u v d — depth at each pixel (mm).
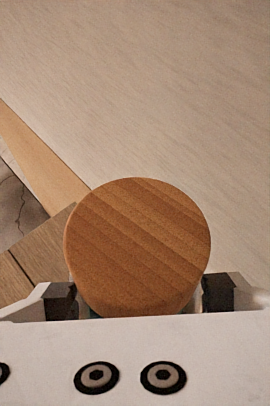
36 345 69
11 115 757
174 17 185
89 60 296
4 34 443
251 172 214
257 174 210
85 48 288
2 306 486
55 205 1140
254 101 176
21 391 56
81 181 604
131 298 98
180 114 236
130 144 337
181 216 114
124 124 319
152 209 116
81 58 306
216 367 58
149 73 236
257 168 207
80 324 76
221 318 74
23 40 399
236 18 155
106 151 406
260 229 245
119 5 216
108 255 106
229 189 245
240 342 65
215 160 237
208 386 54
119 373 58
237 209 253
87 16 255
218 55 176
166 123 259
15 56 464
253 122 186
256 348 63
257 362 59
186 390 53
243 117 190
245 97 179
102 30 250
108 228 111
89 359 63
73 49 308
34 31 355
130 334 70
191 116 228
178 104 231
